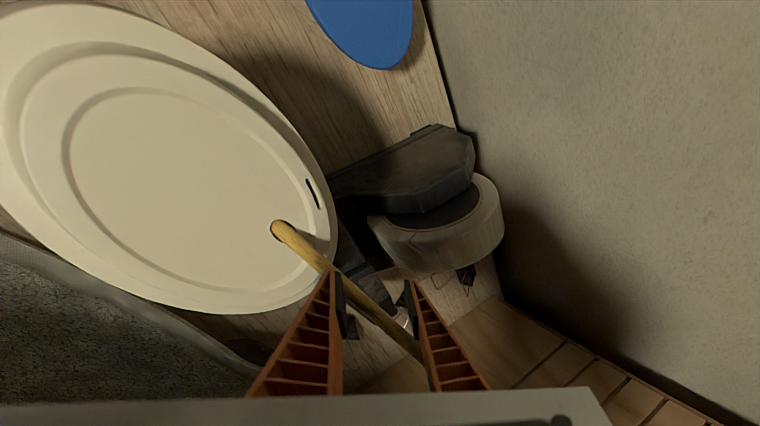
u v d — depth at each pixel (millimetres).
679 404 329
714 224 245
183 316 264
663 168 245
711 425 314
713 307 284
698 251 263
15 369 228
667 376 374
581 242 335
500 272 468
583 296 382
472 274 398
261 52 232
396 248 290
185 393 275
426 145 289
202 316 271
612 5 213
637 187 265
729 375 319
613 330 385
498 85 294
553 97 268
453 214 263
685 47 202
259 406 76
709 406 362
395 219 265
